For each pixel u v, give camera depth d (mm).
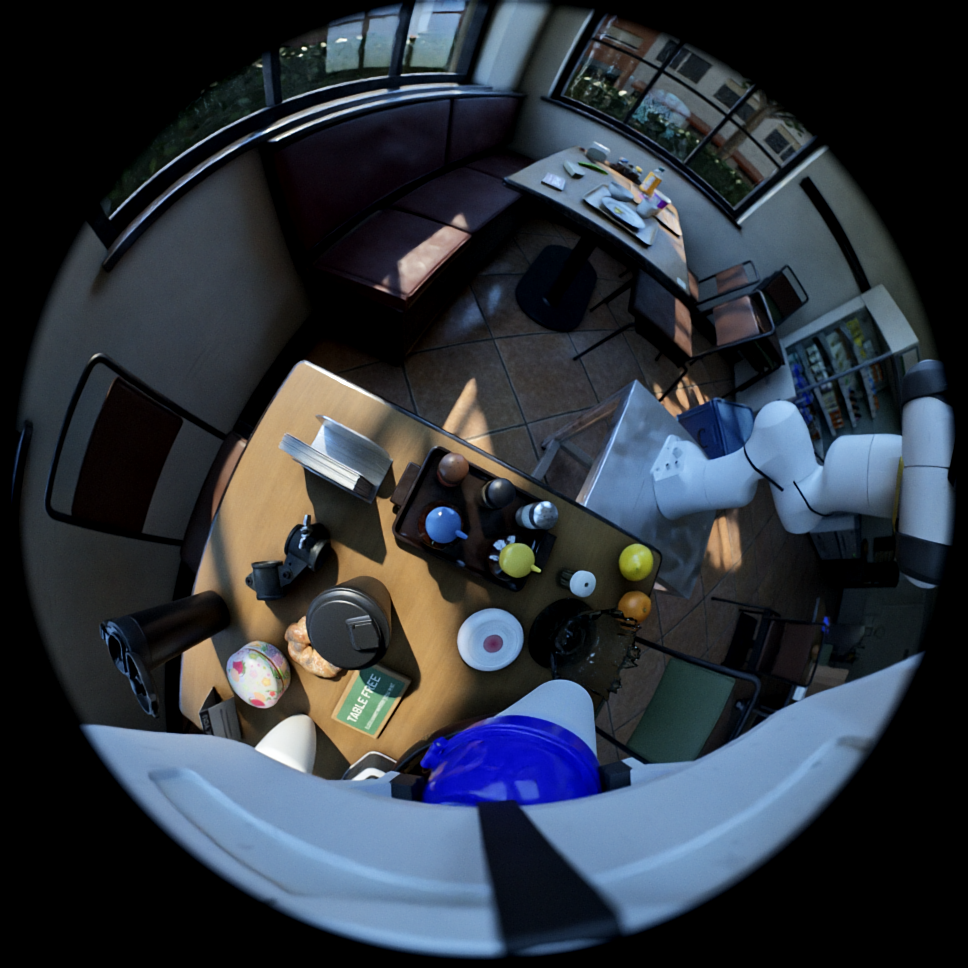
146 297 226
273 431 343
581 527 431
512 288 1360
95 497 182
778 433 285
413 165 671
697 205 926
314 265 671
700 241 1154
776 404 292
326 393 371
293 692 286
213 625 236
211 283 404
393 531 351
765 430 308
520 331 1316
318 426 362
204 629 215
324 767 263
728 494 422
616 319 1518
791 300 919
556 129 866
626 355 1476
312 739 237
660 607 1276
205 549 287
